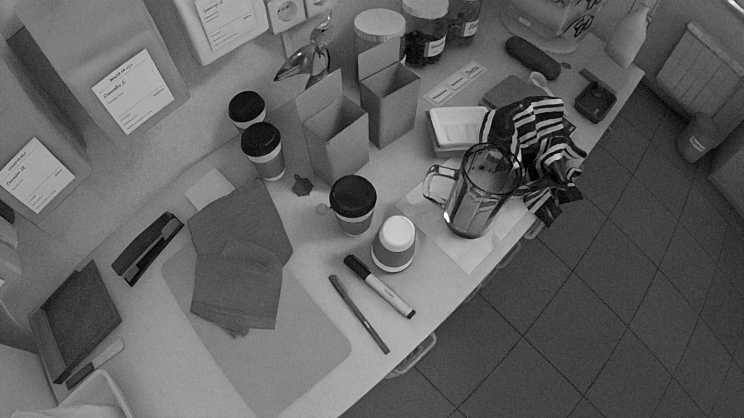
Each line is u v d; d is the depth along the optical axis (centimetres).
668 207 161.8
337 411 45.9
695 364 121.3
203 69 52.1
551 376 126.6
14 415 21.9
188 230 58.5
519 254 151.3
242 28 44.6
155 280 54.2
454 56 78.4
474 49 79.9
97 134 44.3
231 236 57.0
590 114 68.2
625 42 74.5
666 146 182.3
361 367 48.8
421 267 55.6
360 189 49.8
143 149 53.4
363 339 50.7
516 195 57.9
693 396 114.0
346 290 53.5
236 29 44.0
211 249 55.9
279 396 46.3
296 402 46.3
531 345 133.0
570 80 76.2
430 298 53.4
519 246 94.3
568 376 126.0
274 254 54.1
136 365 47.4
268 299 51.6
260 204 60.0
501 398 123.9
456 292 53.7
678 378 119.5
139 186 57.7
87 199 49.7
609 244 152.5
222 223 57.5
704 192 166.8
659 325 132.6
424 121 68.9
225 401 45.9
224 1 39.4
